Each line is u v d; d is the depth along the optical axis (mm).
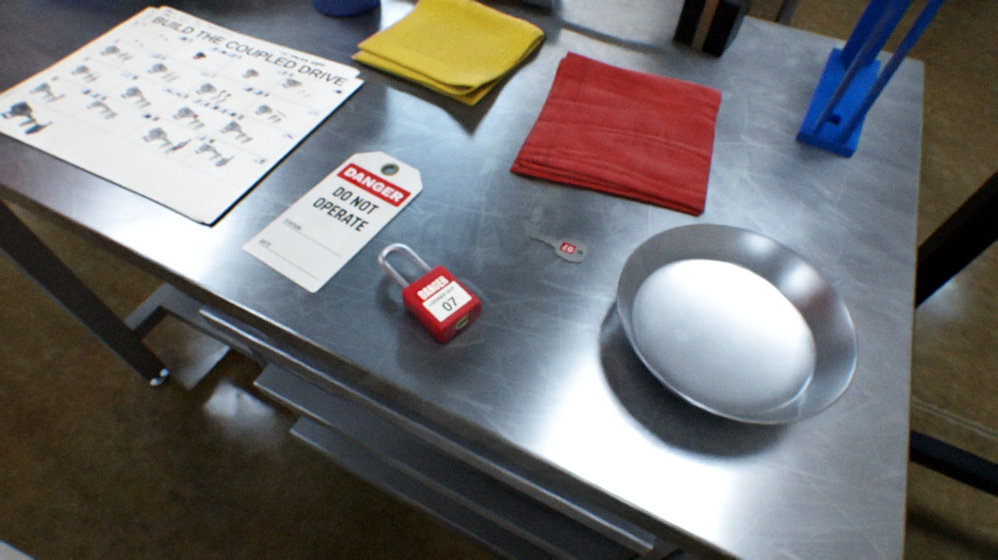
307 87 526
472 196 449
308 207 435
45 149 465
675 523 302
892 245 428
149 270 420
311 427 690
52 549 1061
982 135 1900
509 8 631
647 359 342
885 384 356
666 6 643
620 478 316
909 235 435
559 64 540
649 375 355
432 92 532
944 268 711
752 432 334
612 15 627
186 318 1152
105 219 424
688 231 382
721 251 388
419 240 419
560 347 366
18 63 543
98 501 1116
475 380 350
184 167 456
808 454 327
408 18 590
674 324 361
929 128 1916
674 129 498
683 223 436
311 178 456
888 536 300
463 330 372
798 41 604
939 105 1999
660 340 354
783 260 372
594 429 333
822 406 302
